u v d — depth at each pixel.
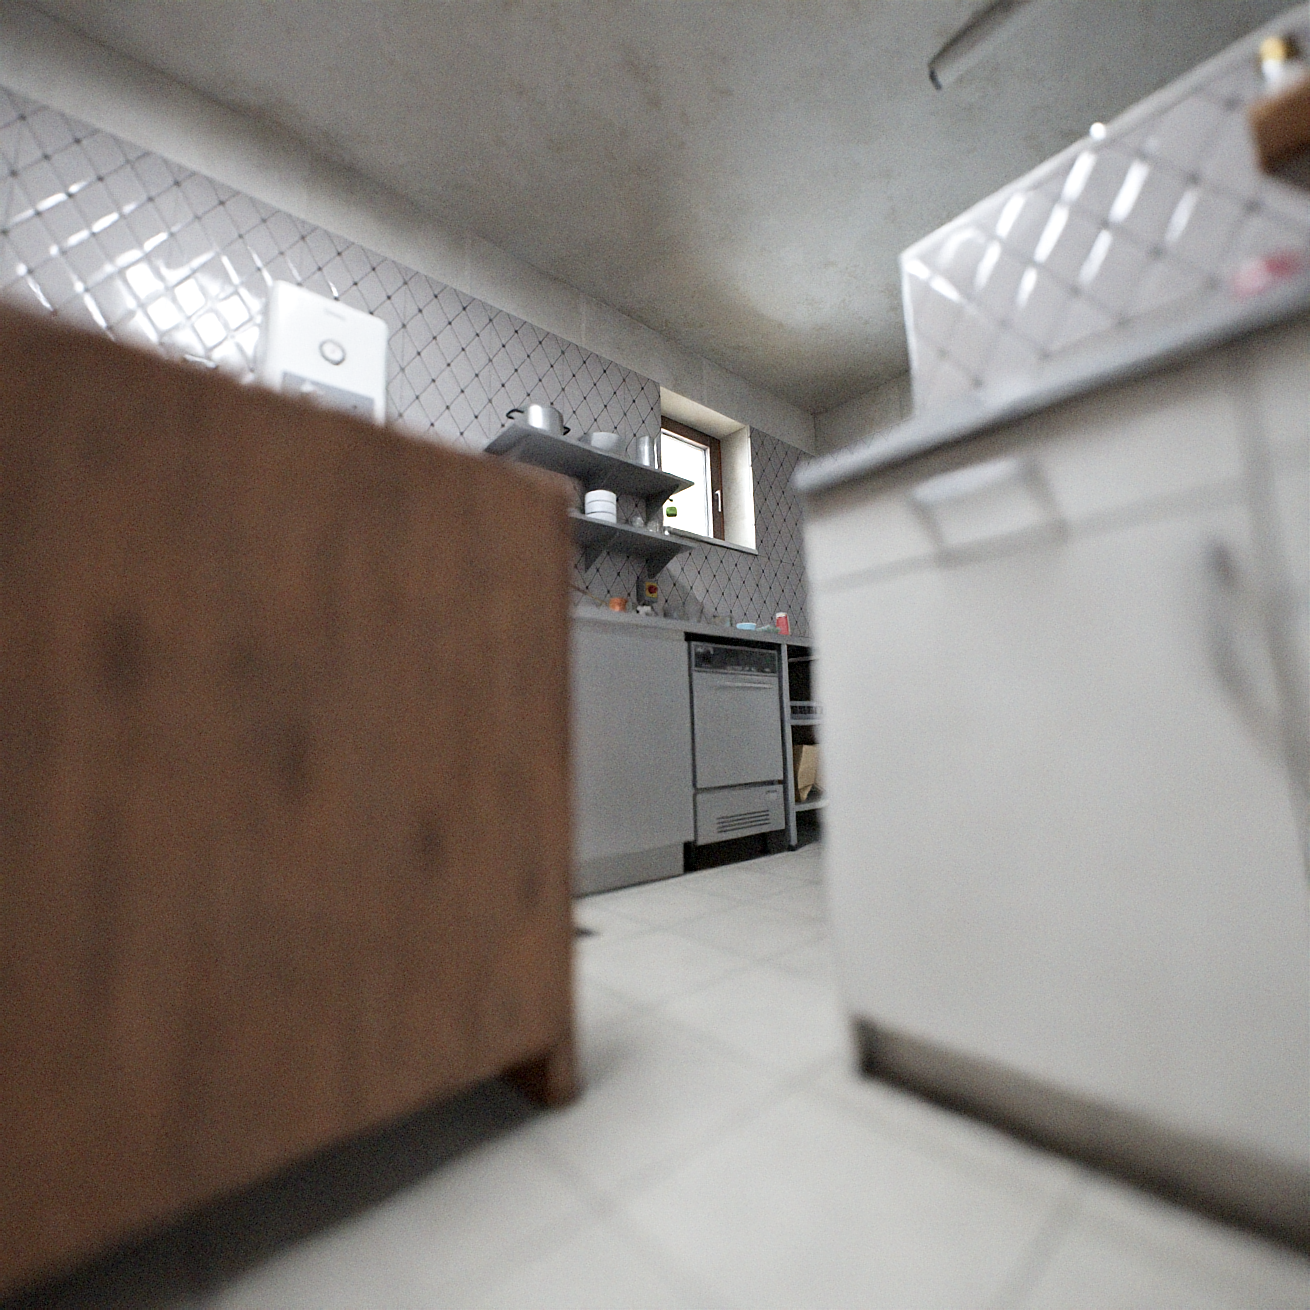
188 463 0.571
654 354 3.161
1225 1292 0.495
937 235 1.238
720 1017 1.047
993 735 0.714
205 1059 0.532
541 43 1.823
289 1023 0.582
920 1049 0.818
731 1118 0.766
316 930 0.608
